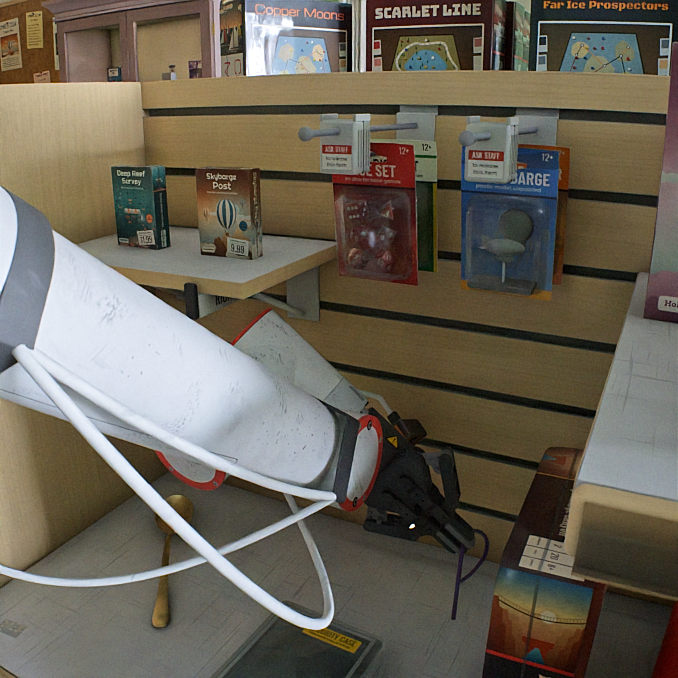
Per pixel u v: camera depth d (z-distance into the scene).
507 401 0.738
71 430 0.823
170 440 0.303
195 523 0.881
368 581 0.772
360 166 0.547
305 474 0.481
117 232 0.760
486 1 0.797
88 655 0.651
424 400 0.782
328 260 0.743
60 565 0.788
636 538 0.254
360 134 0.538
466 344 0.736
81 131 0.763
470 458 0.777
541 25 0.761
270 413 0.411
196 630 0.693
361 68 2.687
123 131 0.824
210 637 0.684
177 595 0.746
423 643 0.676
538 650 0.416
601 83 0.592
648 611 0.705
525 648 0.419
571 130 0.618
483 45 0.816
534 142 0.635
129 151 0.839
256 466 0.430
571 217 0.643
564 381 0.697
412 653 0.663
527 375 0.714
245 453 0.407
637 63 0.727
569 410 0.717
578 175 0.628
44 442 0.785
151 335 0.308
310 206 0.774
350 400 0.648
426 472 0.657
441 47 0.842
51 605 0.719
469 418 0.762
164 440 0.301
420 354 0.767
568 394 0.699
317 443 0.473
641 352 0.419
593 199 0.640
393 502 0.662
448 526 0.663
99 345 0.277
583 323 0.669
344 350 0.813
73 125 0.750
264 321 0.646
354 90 0.706
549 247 0.569
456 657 0.656
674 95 0.428
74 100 0.745
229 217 0.678
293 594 0.751
